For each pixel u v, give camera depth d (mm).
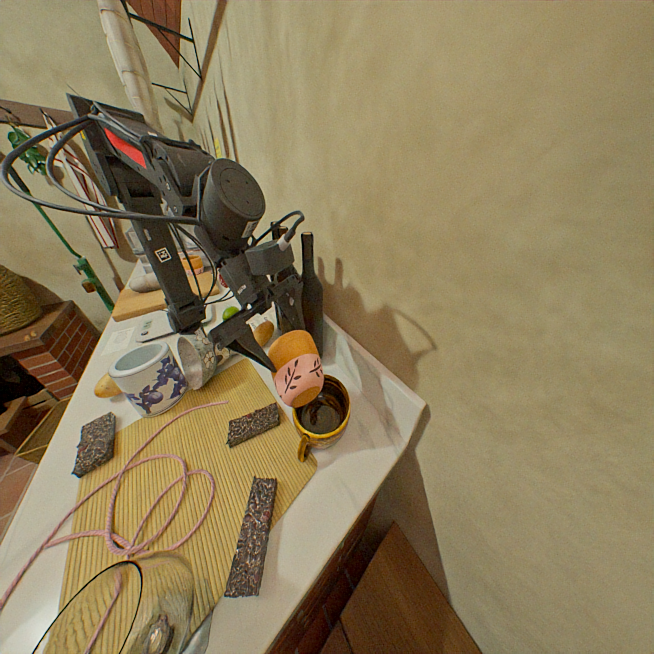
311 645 679
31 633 199
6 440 1064
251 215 202
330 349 525
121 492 289
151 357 408
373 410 414
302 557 246
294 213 220
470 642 377
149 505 278
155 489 293
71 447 338
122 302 703
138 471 310
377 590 423
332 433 314
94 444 325
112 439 340
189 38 884
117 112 289
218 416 388
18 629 200
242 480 305
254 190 213
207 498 286
